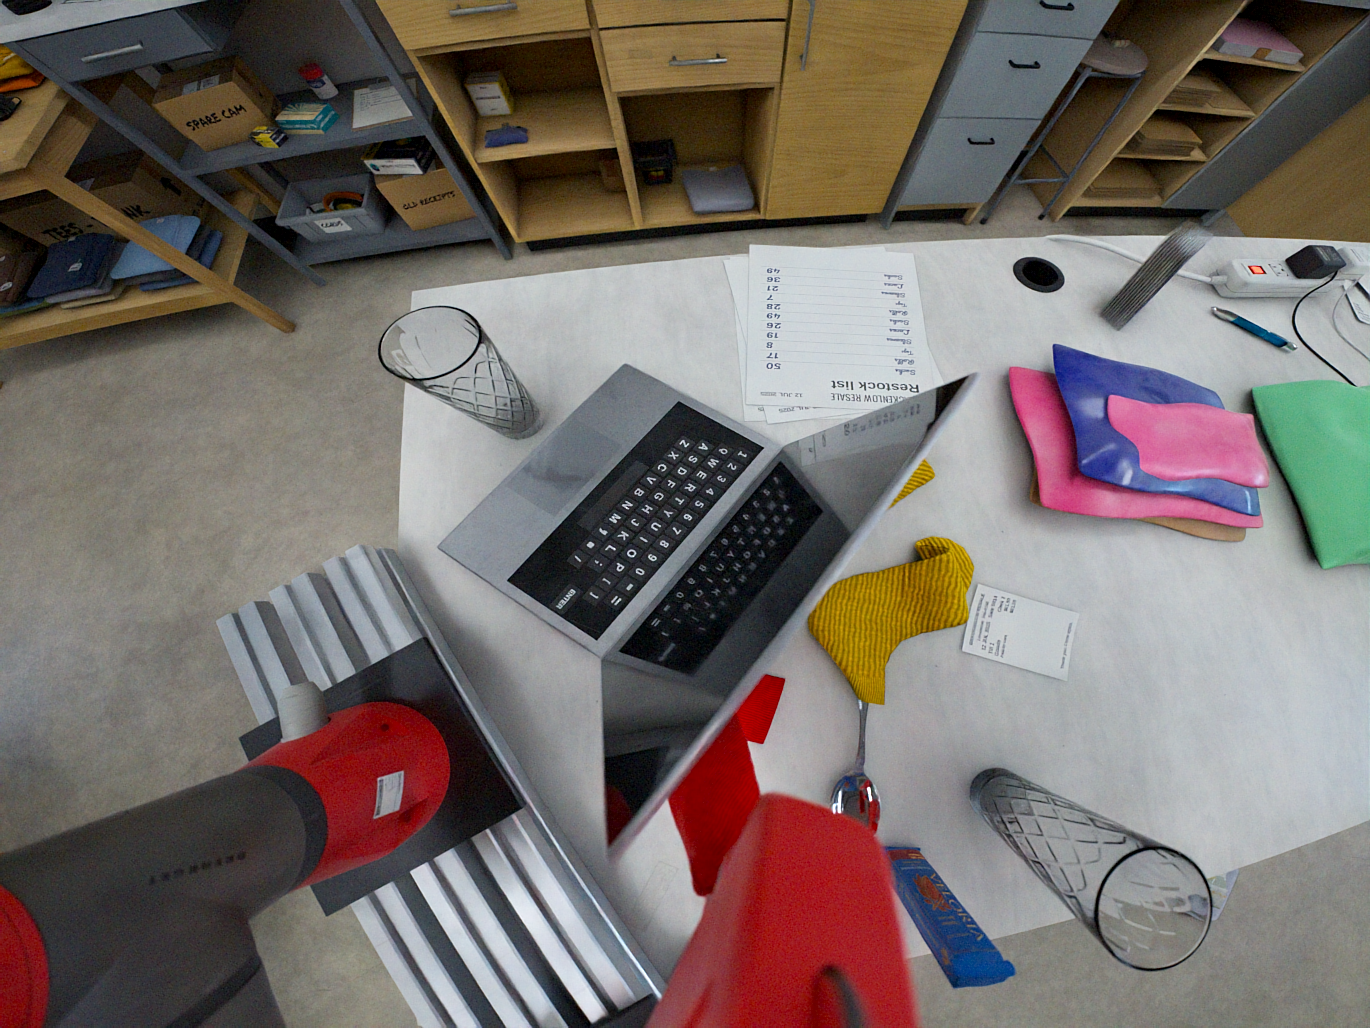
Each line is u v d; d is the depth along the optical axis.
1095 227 1.669
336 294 1.533
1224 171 1.402
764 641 0.157
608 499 0.368
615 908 0.297
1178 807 0.314
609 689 0.256
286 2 0.925
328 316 1.505
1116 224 1.679
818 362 0.421
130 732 1.112
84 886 0.118
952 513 0.381
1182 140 1.304
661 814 0.315
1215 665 0.345
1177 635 0.352
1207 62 1.251
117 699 1.136
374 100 1.103
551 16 0.846
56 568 1.240
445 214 1.427
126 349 1.472
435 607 0.355
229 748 1.109
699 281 0.450
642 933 0.292
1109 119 1.251
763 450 0.383
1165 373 0.384
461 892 0.265
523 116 1.221
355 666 0.307
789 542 0.207
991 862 0.305
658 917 0.295
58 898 0.112
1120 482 0.335
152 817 0.152
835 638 0.336
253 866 0.164
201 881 0.145
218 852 0.156
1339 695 0.337
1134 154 1.351
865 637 0.341
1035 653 0.347
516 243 1.599
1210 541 0.376
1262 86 1.133
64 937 0.107
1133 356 0.432
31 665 1.156
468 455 0.393
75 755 1.090
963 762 0.325
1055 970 0.976
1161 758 0.325
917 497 0.385
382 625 0.319
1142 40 1.119
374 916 0.260
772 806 0.099
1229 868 0.301
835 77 1.049
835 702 0.337
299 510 1.299
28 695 1.131
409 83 1.125
